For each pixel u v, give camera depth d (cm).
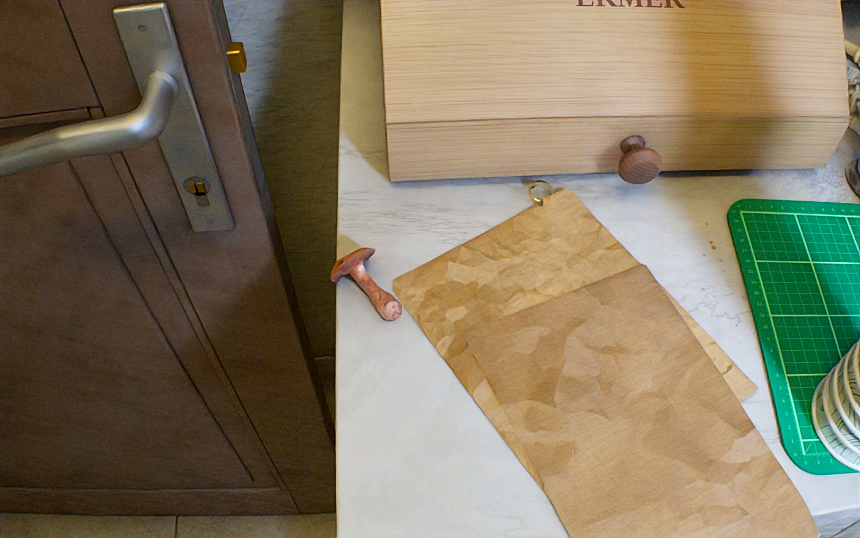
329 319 130.6
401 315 50.9
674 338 49.5
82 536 126.8
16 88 47.0
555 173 57.0
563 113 52.4
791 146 55.6
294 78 85.5
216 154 54.5
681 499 42.7
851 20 74.3
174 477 112.0
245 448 104.2
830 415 43.3
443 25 51.4
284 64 83.7
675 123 53.0
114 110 49.8
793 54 52.8
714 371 47.9
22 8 41.7
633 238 55.0
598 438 45.2
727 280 52.7
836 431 42.7
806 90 53.1
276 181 100.1
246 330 75.7
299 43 81.3
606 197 57.4
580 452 44.7
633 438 45.2
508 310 51.0
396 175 56.0
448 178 58.3
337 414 46.5
